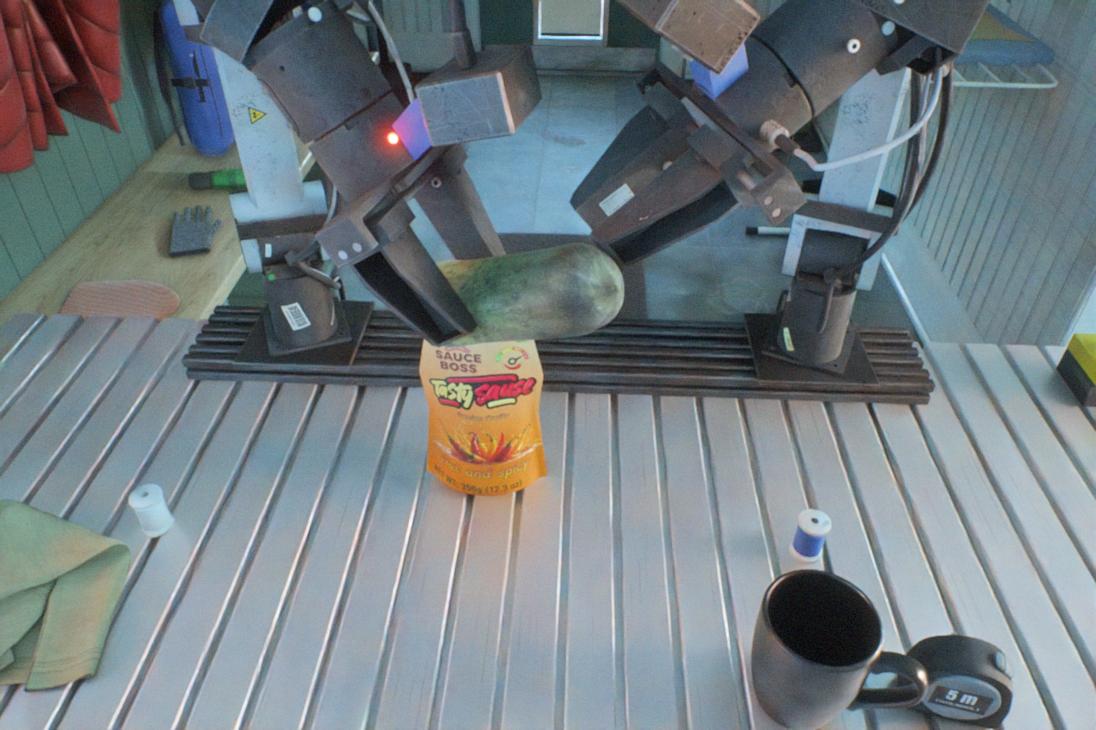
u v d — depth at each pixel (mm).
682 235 440
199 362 905
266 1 403
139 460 823
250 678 639
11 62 1402
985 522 769
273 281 860
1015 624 685
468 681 638
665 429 865
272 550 736
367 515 785
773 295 2506
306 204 823
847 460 838
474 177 3127
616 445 863
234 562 726
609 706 623
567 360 908
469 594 701
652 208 431
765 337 935
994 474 819
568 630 675
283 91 423
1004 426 874
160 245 1819
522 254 461
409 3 3857
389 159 439
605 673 644
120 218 1914
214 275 1724
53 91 1626
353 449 838
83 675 631
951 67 608
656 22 366
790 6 421
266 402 895
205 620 679
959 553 740
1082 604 698
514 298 447
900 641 670
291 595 713
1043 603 699
